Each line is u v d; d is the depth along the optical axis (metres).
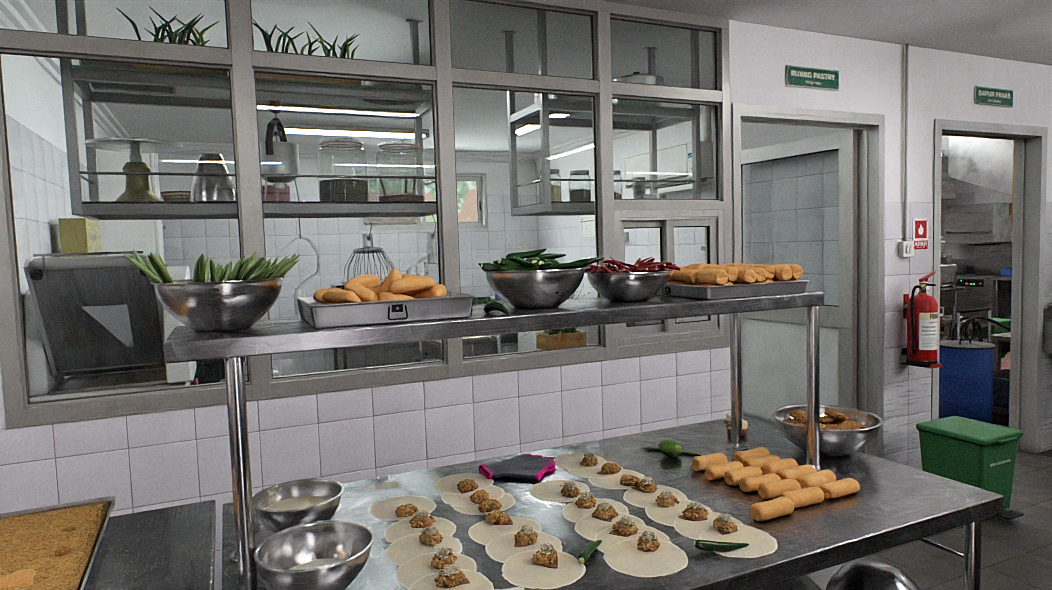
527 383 2.796
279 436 2.397
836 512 1.512
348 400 2.492
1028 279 4.304
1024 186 4.294
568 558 1.328
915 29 3.378
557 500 1.632
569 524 1.492
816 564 1.331
